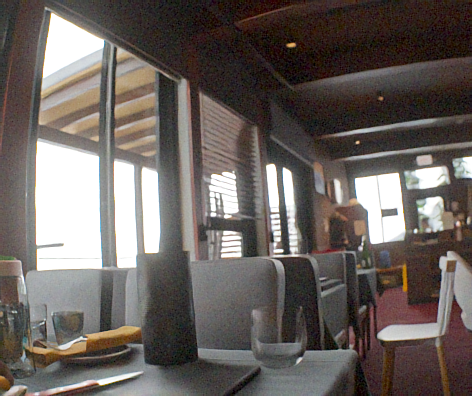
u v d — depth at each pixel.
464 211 8.559
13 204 1.611
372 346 3.614
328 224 7.247
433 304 5.546
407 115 5.820
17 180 1.642
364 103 5.767
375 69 3.998
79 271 1.254
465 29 3.455
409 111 5.808
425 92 5.287
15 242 1.601
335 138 7.597
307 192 6.442
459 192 8.640
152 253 0.674
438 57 3.690
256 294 0.938
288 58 4.302
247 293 0.948
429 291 5.738
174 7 3.075
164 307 0.663
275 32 3.725
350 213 7.896
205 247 3.149
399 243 9.225
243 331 0.929
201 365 0.622
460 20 3.290
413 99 5.579
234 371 0.574
